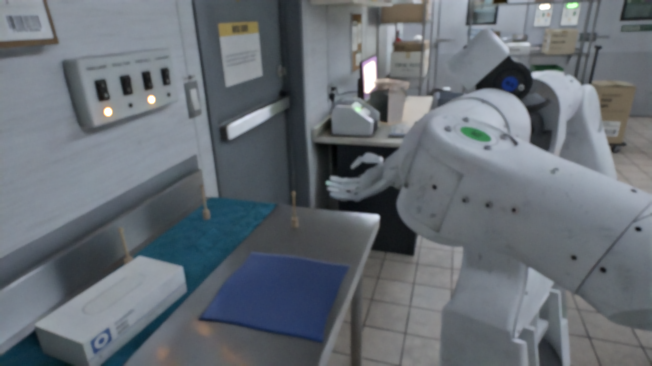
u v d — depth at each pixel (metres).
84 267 0.956
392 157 0.947
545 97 0.605
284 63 2.278
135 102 1.055
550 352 0.694
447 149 0.359
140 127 1.143
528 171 0.327
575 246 0.296
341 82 3.125
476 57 0.522
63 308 0.780
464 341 0.635
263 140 2.138
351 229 1.167
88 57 0.936
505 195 0.330
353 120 2.482
